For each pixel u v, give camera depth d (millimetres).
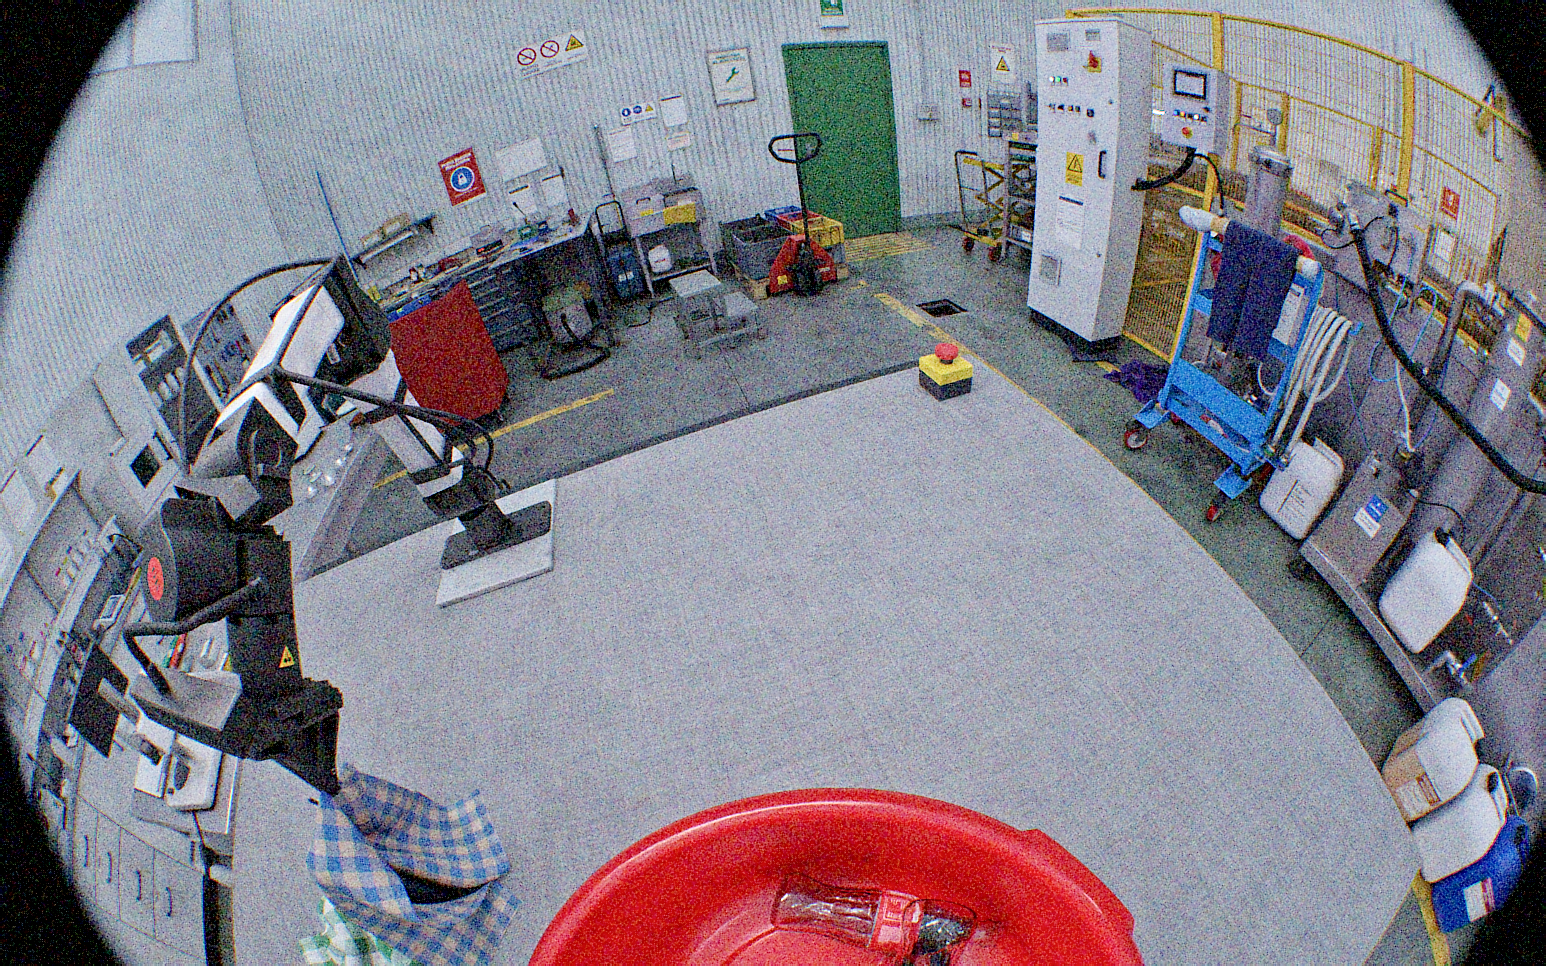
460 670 516
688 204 3565
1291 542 1351
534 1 2298
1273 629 391
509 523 679
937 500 630
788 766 409
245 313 2152
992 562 545
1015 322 2883
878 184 4399
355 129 2333
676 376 2855
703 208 3686
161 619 105
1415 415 750
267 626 186
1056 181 2137
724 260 4412
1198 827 280
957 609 507
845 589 548
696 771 413
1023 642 464
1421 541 713
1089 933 176
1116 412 2089
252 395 201
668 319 3606
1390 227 589
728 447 774
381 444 1274
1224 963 173
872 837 278
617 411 2656
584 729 453
